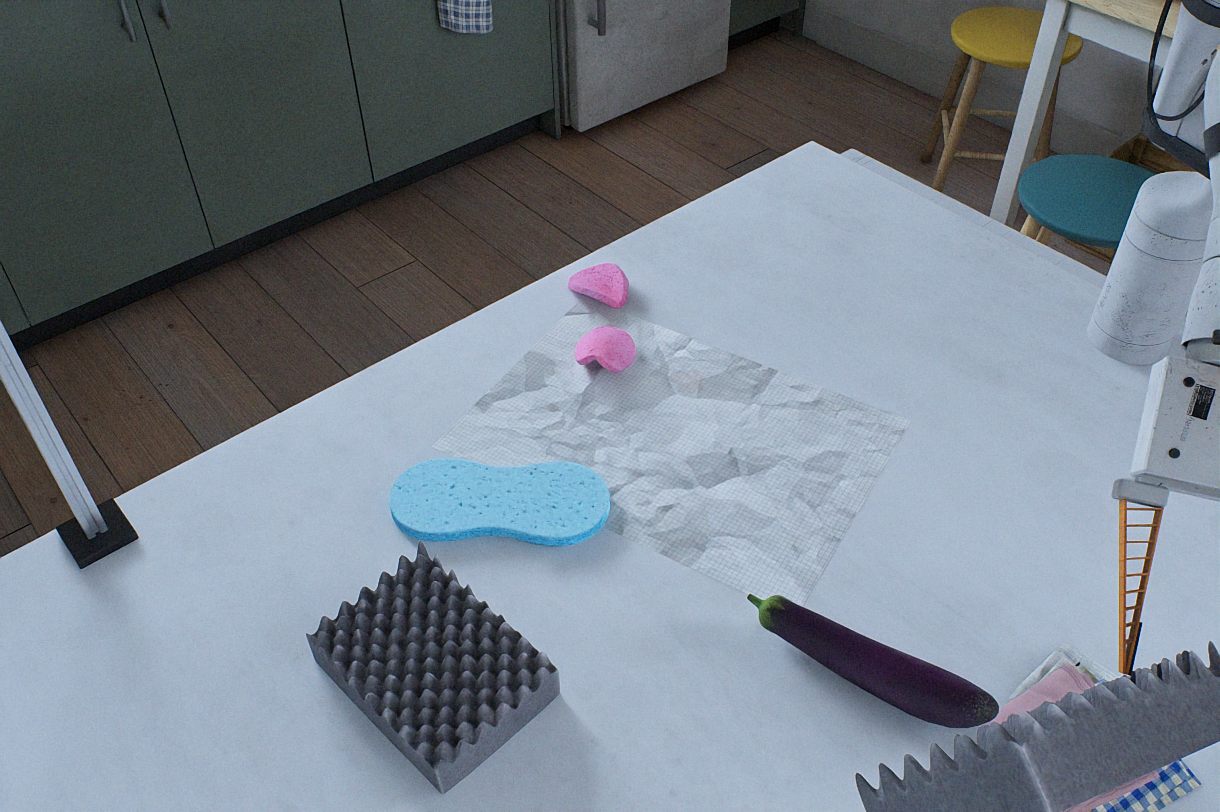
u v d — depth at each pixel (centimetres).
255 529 105.8
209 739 89.4
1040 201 207.7
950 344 124.3
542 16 287.0
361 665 89.7
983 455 111.6
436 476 108.5
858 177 150.3
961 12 311.0
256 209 261.8
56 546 104.6
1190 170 265.4
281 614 98.5
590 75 299.6
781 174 151.1
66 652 95.8
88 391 239.5
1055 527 104.5
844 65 346.6
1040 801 51.1
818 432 114.3
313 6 242.9
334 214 287.5
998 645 94.9
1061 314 128.0
